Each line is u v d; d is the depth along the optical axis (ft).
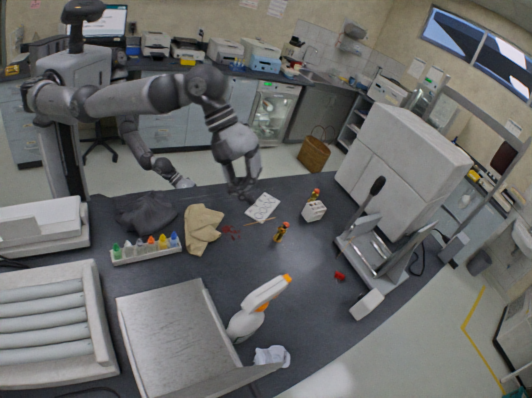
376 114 3.122
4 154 5.659
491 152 7.663
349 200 3.680
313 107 9.890
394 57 10.592
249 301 1.372
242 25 8.049
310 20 8.991
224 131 1.459
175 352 1.540
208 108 1.376
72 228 1.765
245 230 2.680
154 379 1.353
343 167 3.754
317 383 4.173
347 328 2.124
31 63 2.216
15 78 3.863
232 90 7.275
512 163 2.758
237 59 7.279
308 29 9.250
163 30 6.944
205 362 1.552
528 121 6.050
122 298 1.693
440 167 2.499
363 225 2.777
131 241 2.159
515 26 5.309
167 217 2.412
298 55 9.988
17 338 0.961
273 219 2.925
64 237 1.756
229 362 1.600
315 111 10.102
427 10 8.417
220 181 7.816
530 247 5.683
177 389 1.353
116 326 1.582
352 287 2.501
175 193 2.772
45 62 2.083
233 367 1.579
